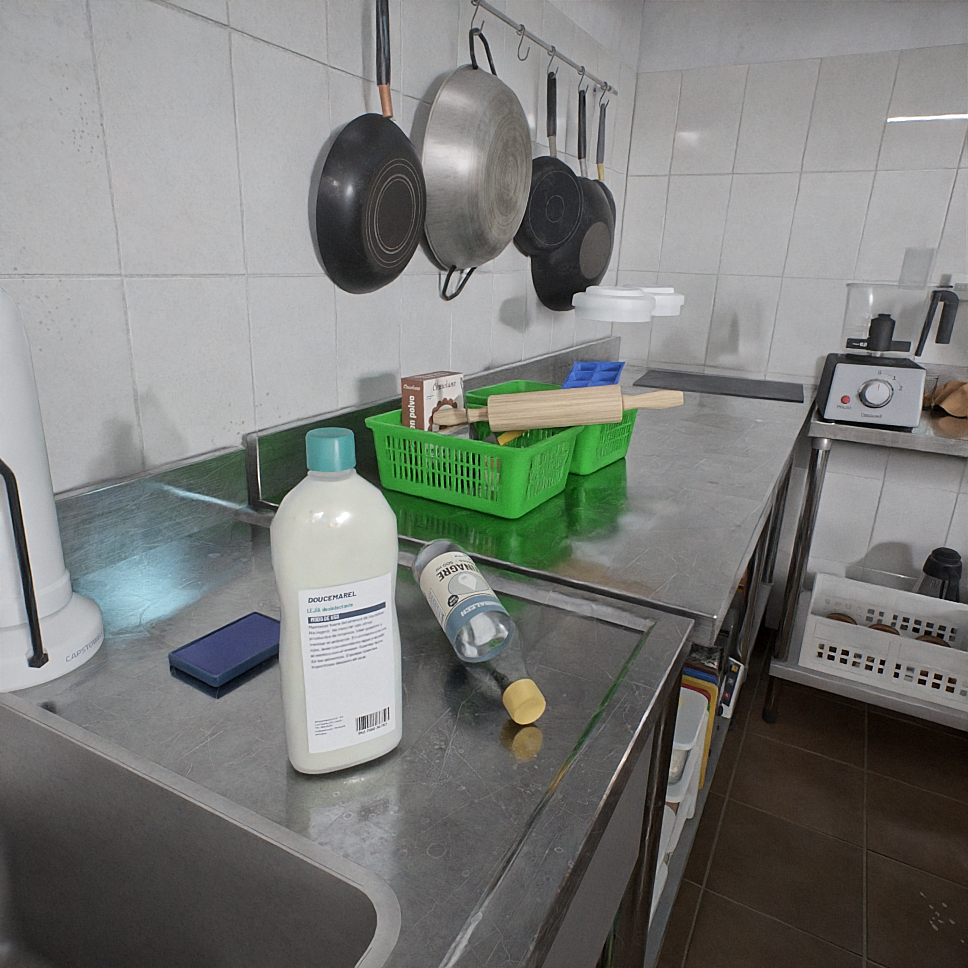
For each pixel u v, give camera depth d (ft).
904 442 5.639
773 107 7.263
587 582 2.835
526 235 5.717
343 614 1.685
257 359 3.580
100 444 2.911
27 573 1.979
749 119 7.384
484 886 1.518
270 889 1.642
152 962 1.955
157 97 2.876
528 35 5.133
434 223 4.438
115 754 1.855
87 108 2.644
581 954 2.079
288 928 1.643
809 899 5.014
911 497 7.560
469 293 5.366
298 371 3.857
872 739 6.702
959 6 6.463
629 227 8.191
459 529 3.310
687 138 7.689
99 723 1.972
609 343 8.156
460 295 5.251
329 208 3.625
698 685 4.779
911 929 4.848
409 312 4.697
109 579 2.784
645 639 2.436
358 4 3.790
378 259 3.955
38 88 2.492
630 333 8.488
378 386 4.534
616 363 4.763
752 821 5.660
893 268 7.132
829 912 4.926
